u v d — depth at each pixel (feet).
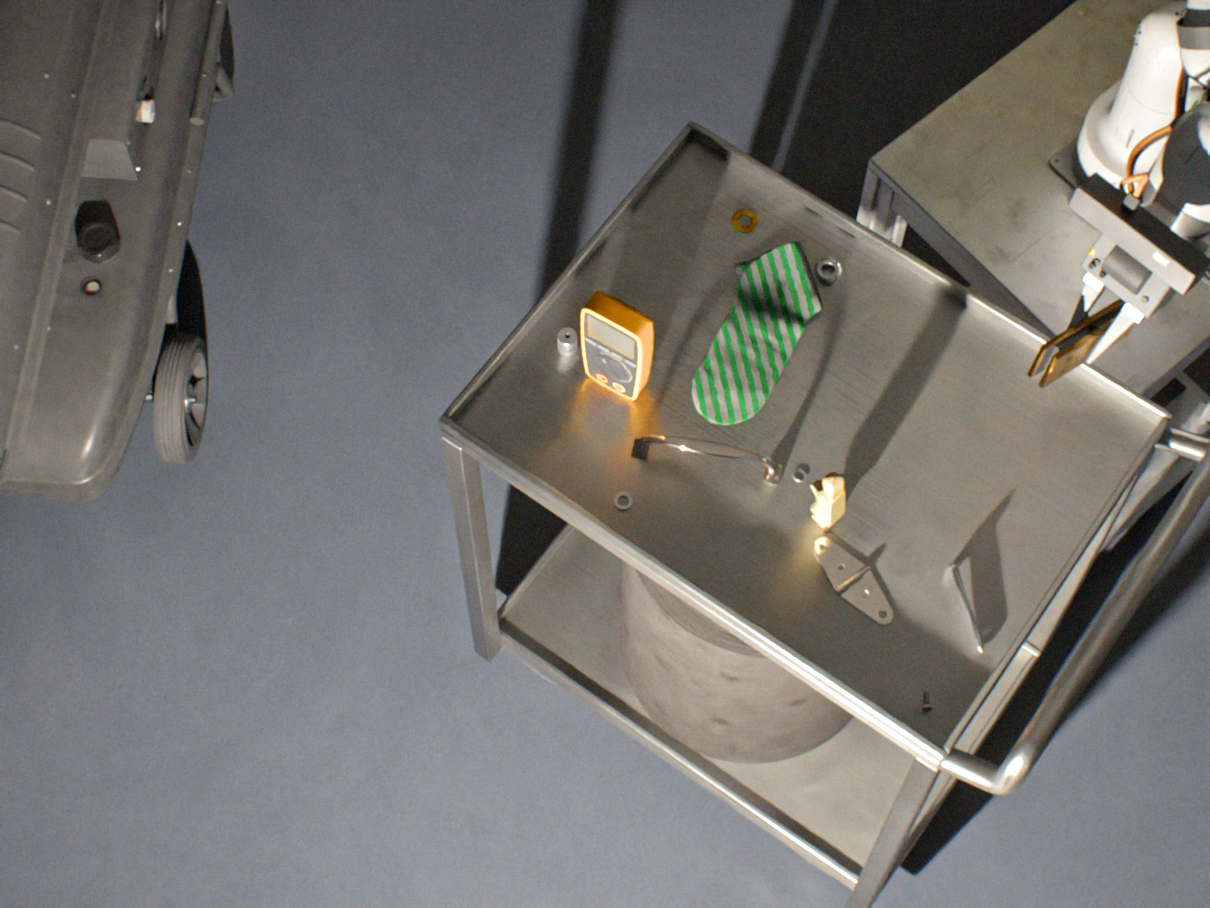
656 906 8.820
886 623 6.664
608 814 9.005
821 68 10.801
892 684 6.576
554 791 9.052
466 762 9.111
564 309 7.193
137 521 9.630
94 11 9.330
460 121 10.645
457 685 9.274
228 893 8.836
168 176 9.590
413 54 10.834
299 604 9.447
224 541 9.587
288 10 10.961
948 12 10.967
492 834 8.963
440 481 9.730
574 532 9.089
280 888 8.848
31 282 8.684
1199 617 9.421
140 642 9.358
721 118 10.658
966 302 7.186
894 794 8.552
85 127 9.129
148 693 9.248
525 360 7.102
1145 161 7.328
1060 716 6.199
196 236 10.331
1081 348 6.407
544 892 8.846
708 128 10.630
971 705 6.478
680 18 10.943
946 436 6.974
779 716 8.067
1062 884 8.859
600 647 8.847
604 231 7.262
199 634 9.378
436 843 8.943
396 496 9.694
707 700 8.030
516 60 10.818
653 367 7.091
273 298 10.172
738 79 10.768
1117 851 8.924
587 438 6.969
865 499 6.869
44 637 9.365
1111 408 7.022
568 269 7.190
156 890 8.839
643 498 6.870
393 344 10.059
